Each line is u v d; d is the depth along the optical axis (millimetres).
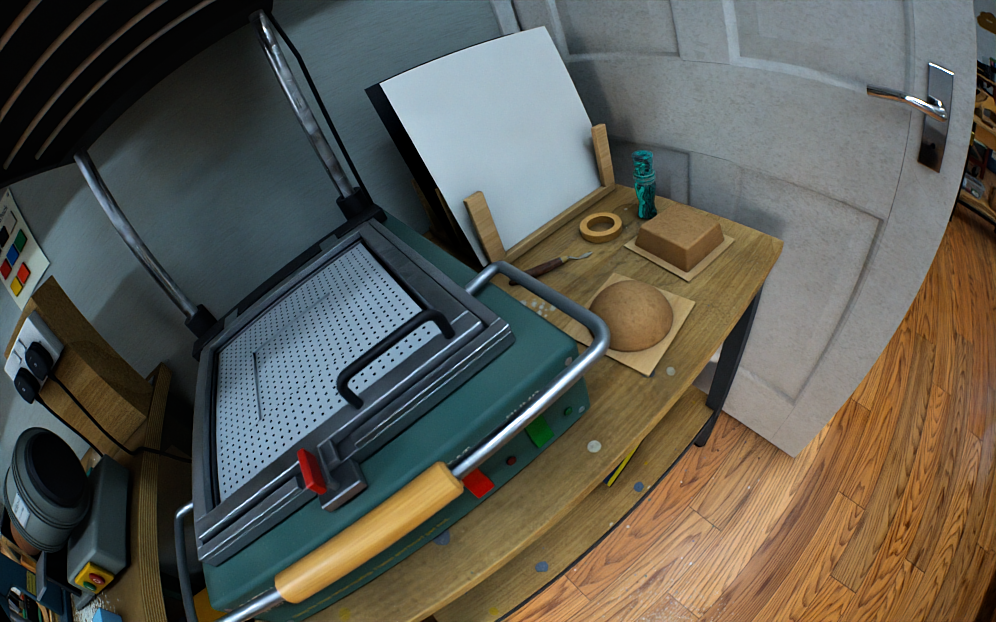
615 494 716
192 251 498
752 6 306
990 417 356
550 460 339
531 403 223
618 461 326
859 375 484
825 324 529
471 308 302
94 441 300
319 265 472
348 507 223
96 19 78
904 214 284
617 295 410
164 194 421
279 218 588
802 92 336
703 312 405
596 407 366
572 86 576
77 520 139
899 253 319
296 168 568
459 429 250
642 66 539
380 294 376
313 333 372
